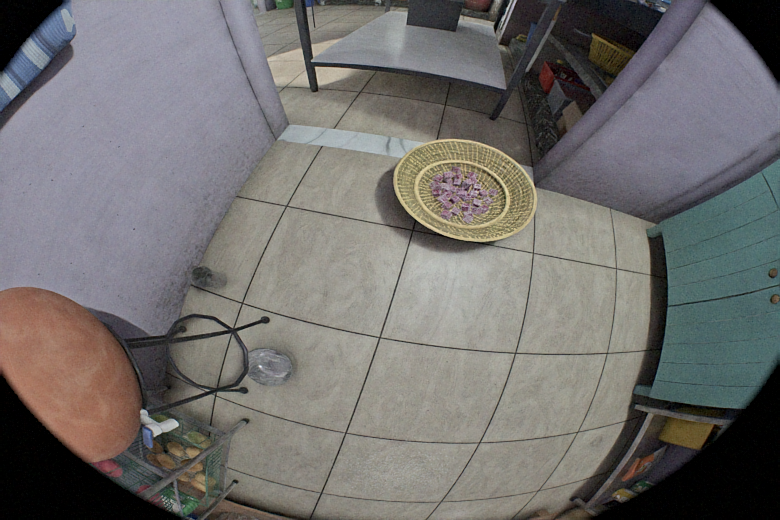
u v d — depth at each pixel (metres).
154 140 0.415
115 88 0.253
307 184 0.857
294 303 0.680
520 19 1.303
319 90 1.115
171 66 0.346
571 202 0.886
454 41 1.084
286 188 0.846
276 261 0.732
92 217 0.312
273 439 0.465
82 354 0.114
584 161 0.683
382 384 0.586
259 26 1.763
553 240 0.807
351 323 0.665
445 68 0.895
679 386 0.338
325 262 0.740
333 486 0.377
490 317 0.685
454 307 0.697
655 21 0.202
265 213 0.801
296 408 0.531
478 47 1.068
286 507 0.281
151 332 0.497
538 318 0.684
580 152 0.651
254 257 0.733
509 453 0.452
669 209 0.734
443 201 0.811
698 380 0.281
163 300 0.555
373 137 0.969
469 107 1.102
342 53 0.930
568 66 1.016
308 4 2.142
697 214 0.558
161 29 0.251
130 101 0.304
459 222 0.796
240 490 0.303
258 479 0.357
